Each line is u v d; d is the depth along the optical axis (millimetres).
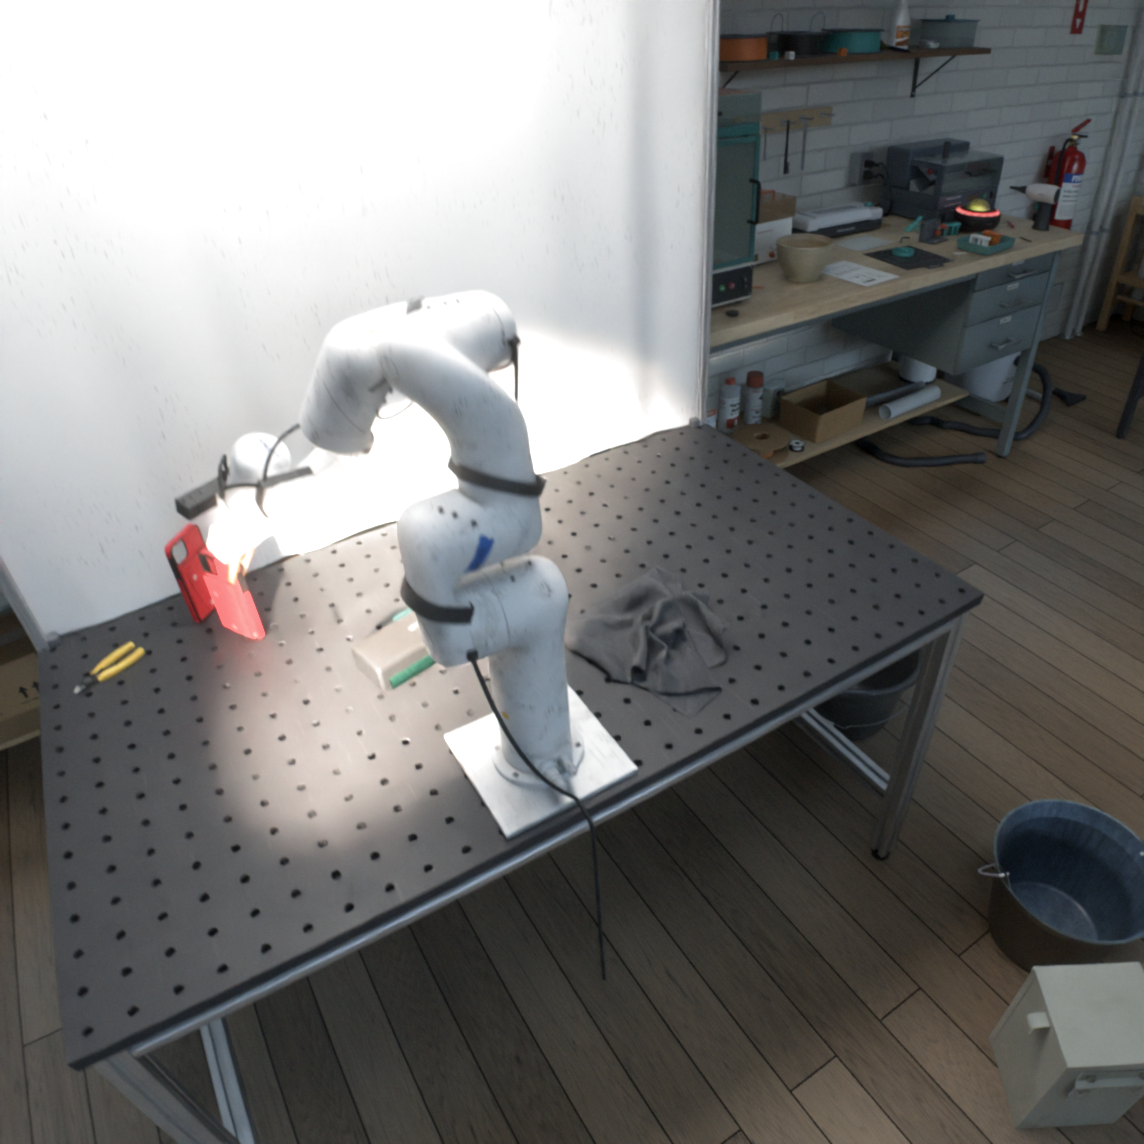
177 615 1392
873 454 3236
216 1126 1029
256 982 871
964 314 2624
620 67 1380
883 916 1676
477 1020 1541
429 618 847
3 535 1233
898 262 2416
